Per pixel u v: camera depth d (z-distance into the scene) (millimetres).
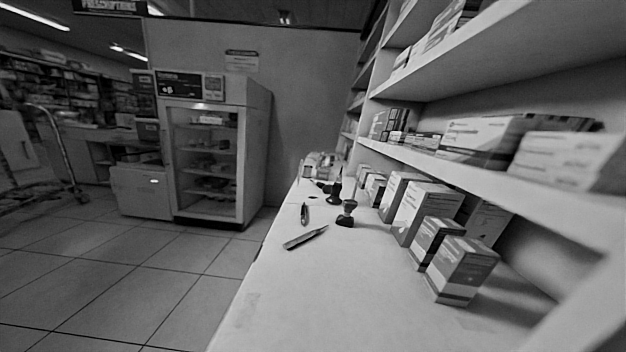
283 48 1644
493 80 413
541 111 349
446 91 549
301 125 1876
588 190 140
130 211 1703
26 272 1096
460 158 244
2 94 3572
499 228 345
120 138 2031
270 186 2157
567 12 187
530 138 183
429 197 335
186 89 1240
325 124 1854
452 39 271
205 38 1663
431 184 382
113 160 1589
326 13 2298
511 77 383
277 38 1620
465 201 358
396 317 234
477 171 188
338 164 1178
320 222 448
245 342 193
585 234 108
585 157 143
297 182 737
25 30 3843
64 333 824
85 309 929
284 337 201
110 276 1122
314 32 1584
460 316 244
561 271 283
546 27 213
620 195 139
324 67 1673
